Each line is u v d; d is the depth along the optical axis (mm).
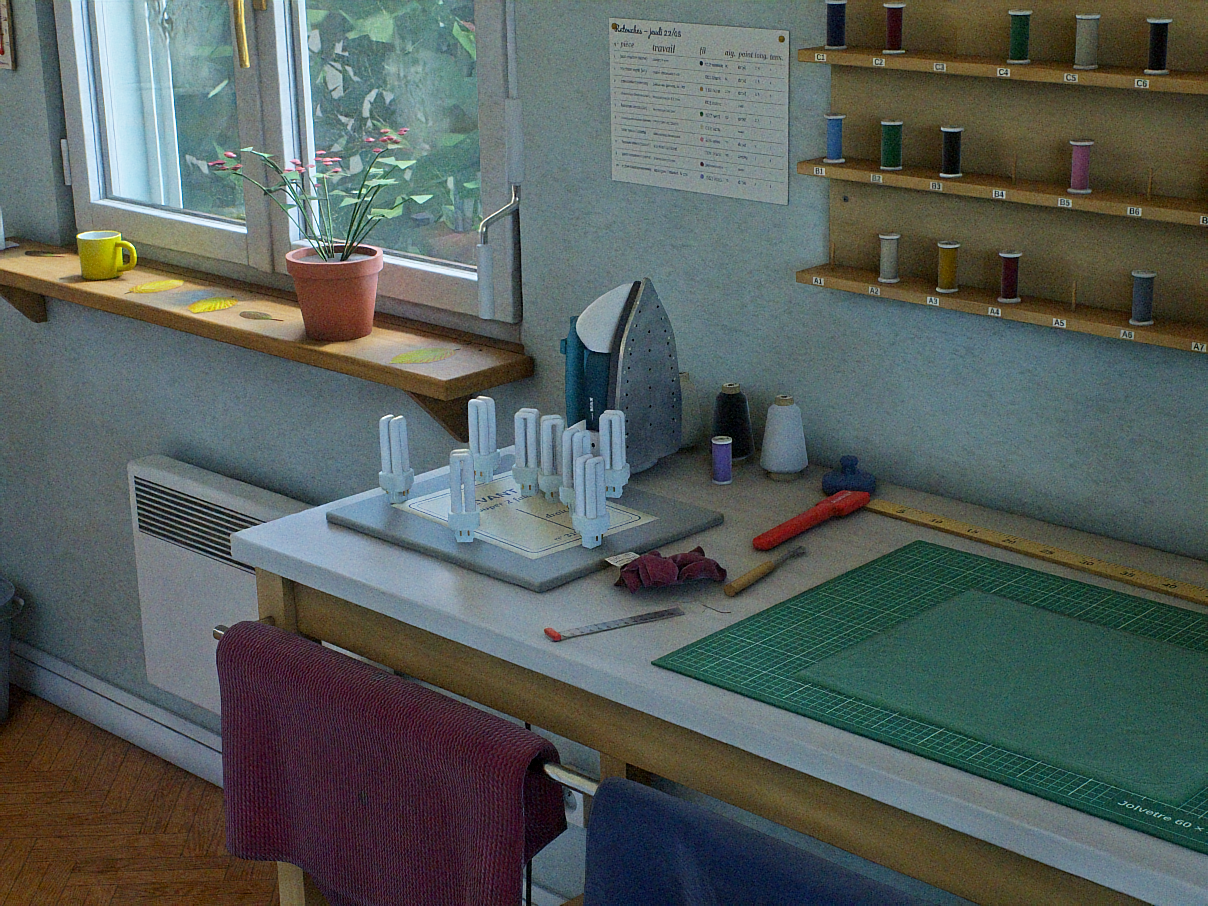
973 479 2438
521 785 1999
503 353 2938
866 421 2530
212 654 3515
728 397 2566
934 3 2309
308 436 3341
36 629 4127
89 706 4033
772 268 2578
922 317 2435
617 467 2422
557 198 2815
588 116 2739
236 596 3422
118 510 3804
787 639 2042
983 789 1733
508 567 2226
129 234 3588
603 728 2053
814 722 1865
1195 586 2151
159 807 3696
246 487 3412
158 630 3620
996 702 1887
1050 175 2257
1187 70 2117
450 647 2194
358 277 2994
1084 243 2247
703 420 2721
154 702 3874
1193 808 1687
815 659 1993
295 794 2287
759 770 1914
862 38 2388
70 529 3942
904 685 1927
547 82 2777
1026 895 1728
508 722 2059
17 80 3701
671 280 2703
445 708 2093
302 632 2381
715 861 1814
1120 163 2194
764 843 1809
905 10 2338
